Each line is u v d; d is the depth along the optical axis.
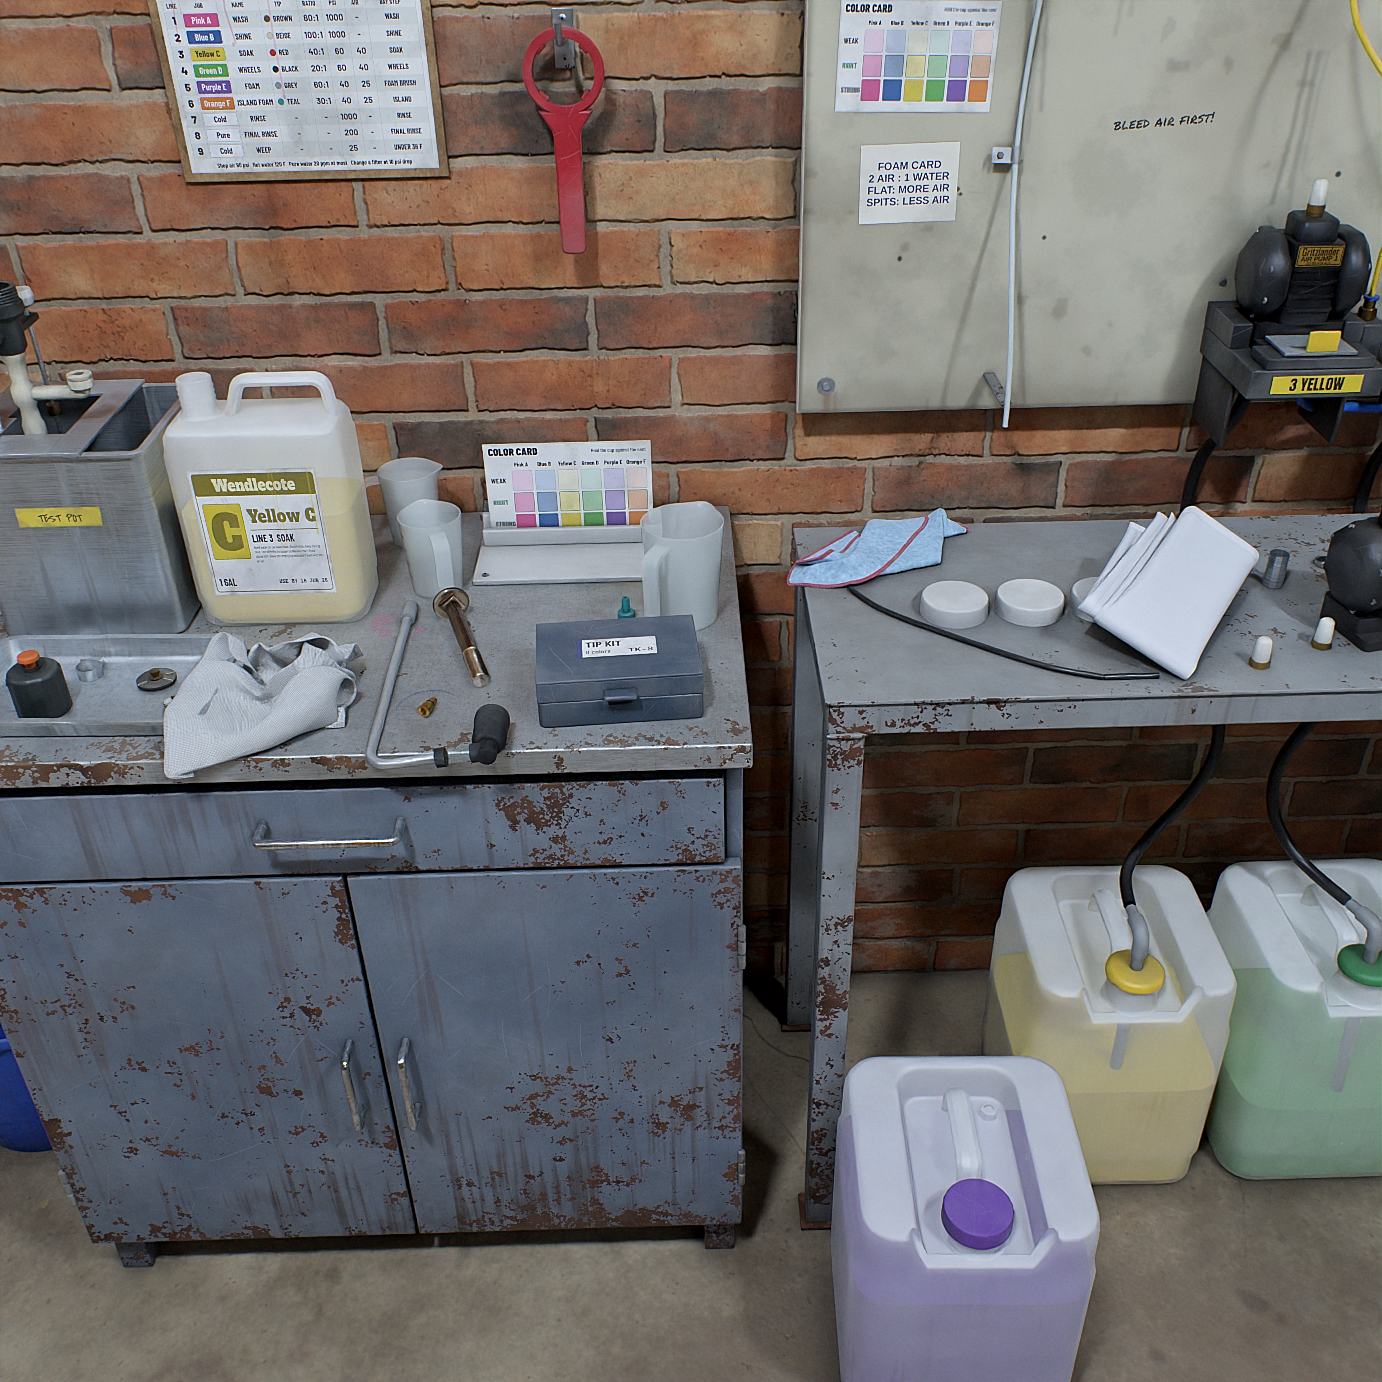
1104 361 1.662
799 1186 1.931
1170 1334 1.736
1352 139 1.529
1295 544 1.680
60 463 1.422
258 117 1.526
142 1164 1.681
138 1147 1.664
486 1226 1.763
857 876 2.160
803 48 1.507
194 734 1.331
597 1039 1.580
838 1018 1.660
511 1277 1.819
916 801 2.081
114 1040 1.563
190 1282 1.821
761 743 2.015
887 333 1.637
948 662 1.464
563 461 1.643
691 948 1.506
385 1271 1.829
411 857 1.427
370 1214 1.744
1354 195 1.562
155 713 1.402
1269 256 1.503
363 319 1.659
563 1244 1.859
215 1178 1.698
